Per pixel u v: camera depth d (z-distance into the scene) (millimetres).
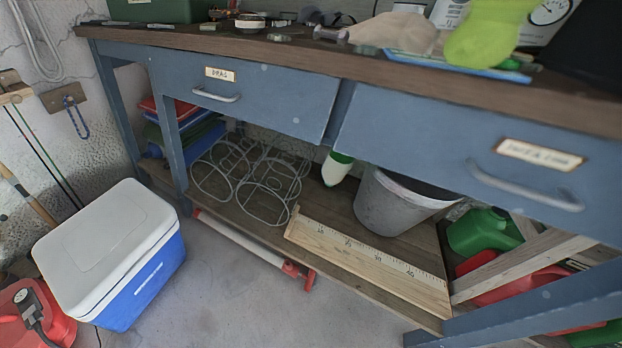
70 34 655
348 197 837
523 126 199
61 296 424
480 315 389
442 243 730
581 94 164
